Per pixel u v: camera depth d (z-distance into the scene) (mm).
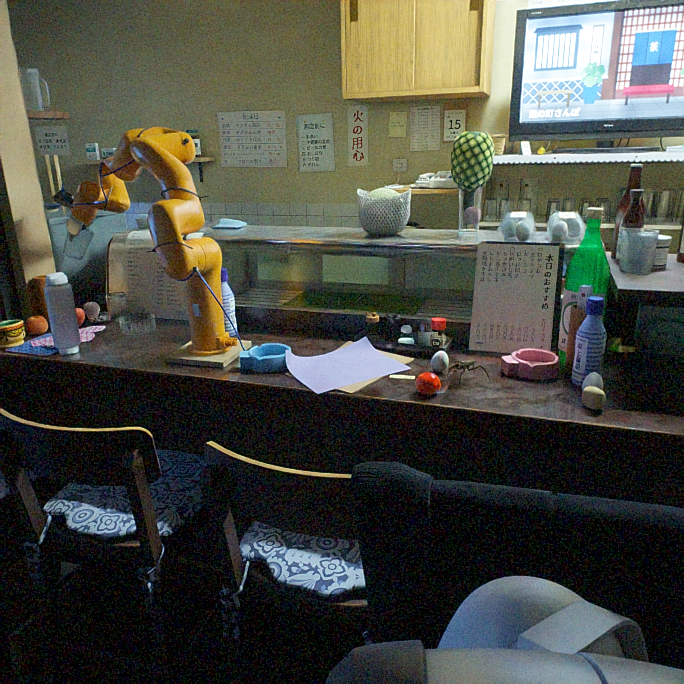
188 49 3189
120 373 1566
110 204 1772
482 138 1720
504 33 2663
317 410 1392
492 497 925
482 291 1620
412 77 2552
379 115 2960
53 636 1499
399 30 2511
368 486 975
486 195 2907
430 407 1291
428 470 1588
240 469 1087
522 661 220
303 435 1690
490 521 912
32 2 3419
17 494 1361
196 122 3307
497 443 1495
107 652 1456
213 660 1787
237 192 3356
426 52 2522
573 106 2427
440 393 1346
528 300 1579
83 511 1422
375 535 957
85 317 2043
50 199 3821
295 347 1681
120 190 1787
